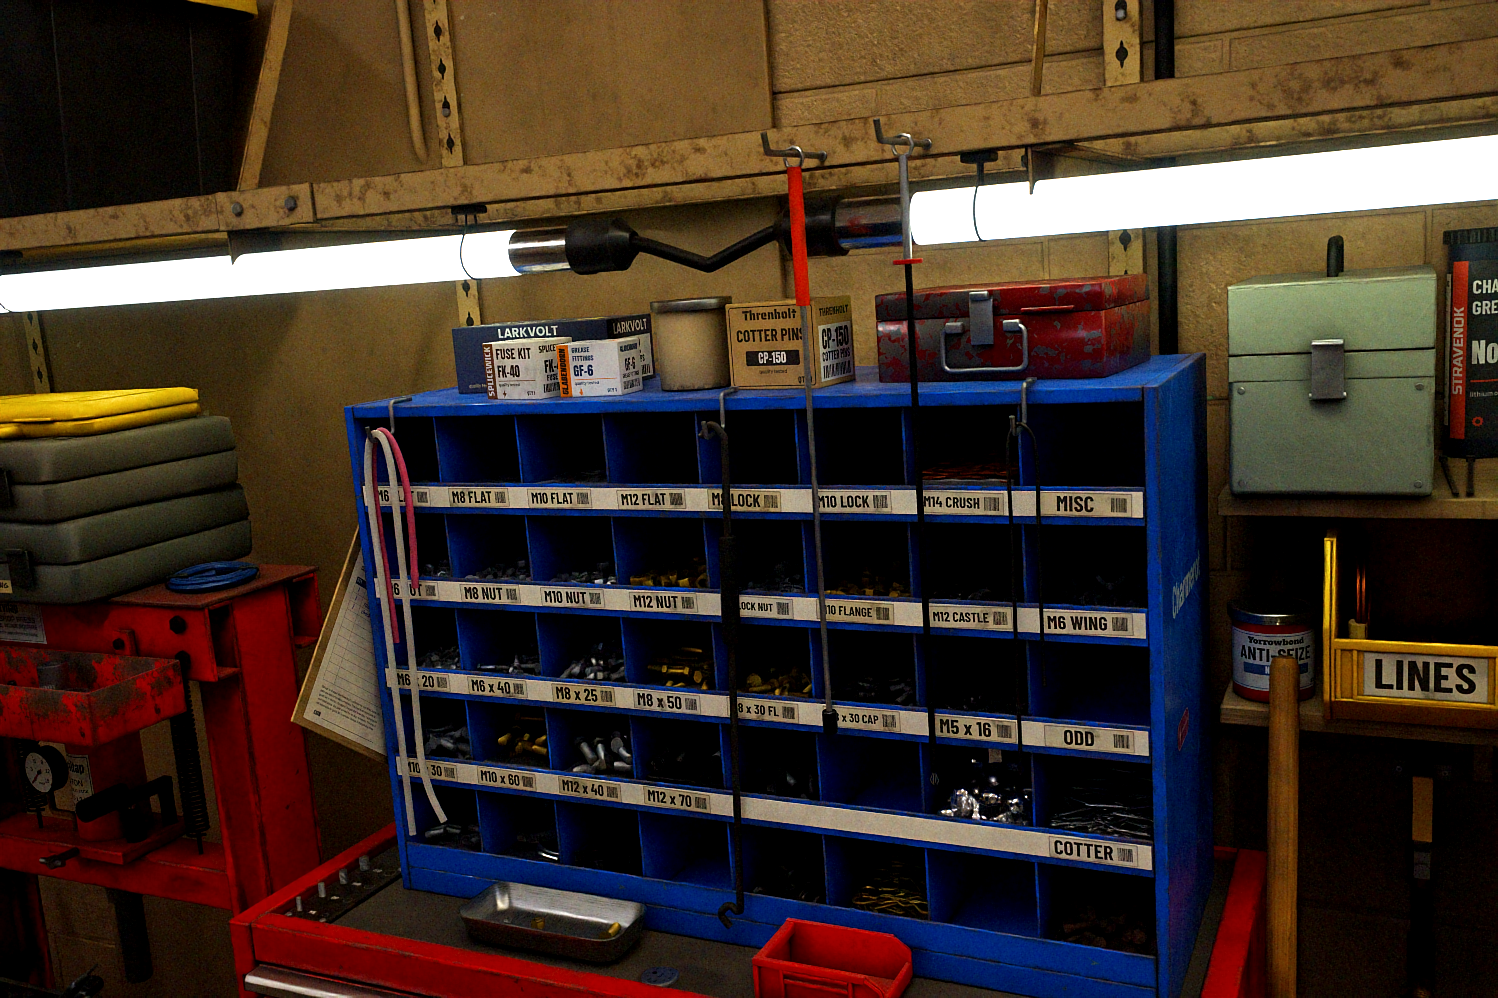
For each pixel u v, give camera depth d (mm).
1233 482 1275
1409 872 1528
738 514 1301
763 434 1443
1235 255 1530
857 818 1305
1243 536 1584
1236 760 1637
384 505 1489
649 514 1344
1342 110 1055
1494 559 1439
